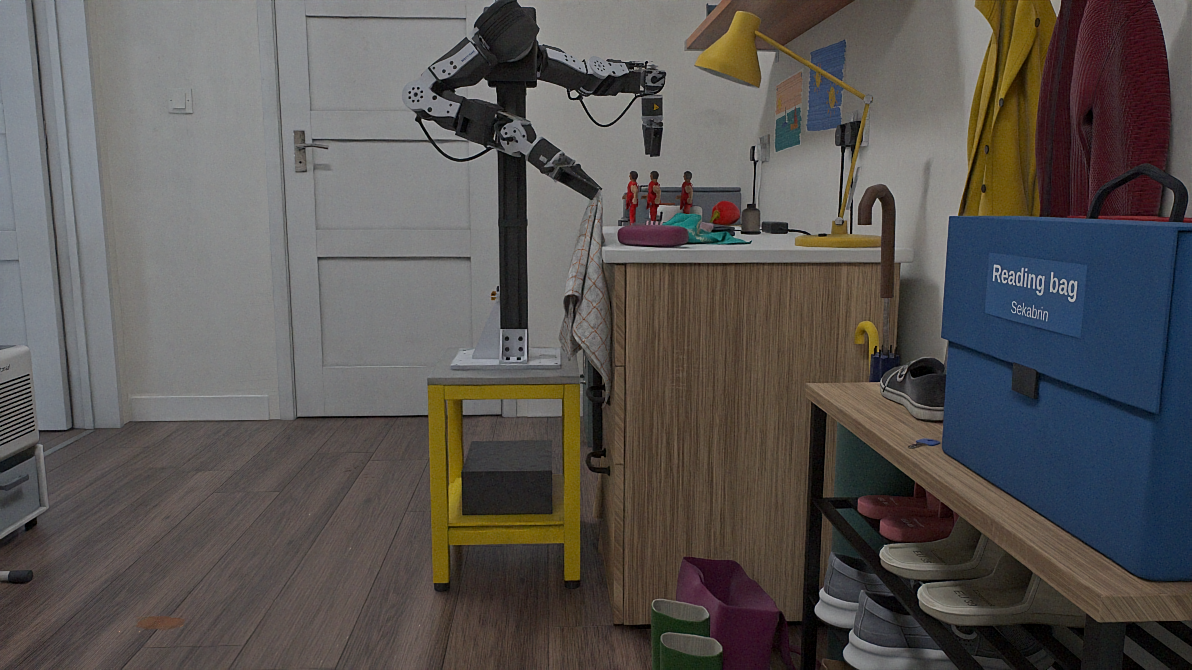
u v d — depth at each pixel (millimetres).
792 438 1682
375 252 3310
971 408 922
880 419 1145
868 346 1661
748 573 1720
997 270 857
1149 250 642
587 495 2530
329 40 3195
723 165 3327
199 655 1646
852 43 2079
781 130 2701
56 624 1765
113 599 1874
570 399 1856
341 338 3368
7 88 3002
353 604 1852
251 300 3311
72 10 3018
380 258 3328
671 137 3300
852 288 1642
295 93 3204
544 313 3379
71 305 3174
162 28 3143
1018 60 1164
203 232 3262
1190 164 993
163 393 3348
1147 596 643
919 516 1282
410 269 3341
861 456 1451
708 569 1656
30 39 2992
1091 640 665
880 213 1910
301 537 2215
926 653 1149
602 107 3269
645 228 1668
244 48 3169
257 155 3229
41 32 3024
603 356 1665
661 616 1271
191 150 3214
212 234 3265
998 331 856
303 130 3222
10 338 3144
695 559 1653
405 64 3223
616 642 1696
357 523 2310
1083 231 720
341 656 1643
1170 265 621
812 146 2394
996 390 871
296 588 1927
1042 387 790
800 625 1766
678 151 3310
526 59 1850
